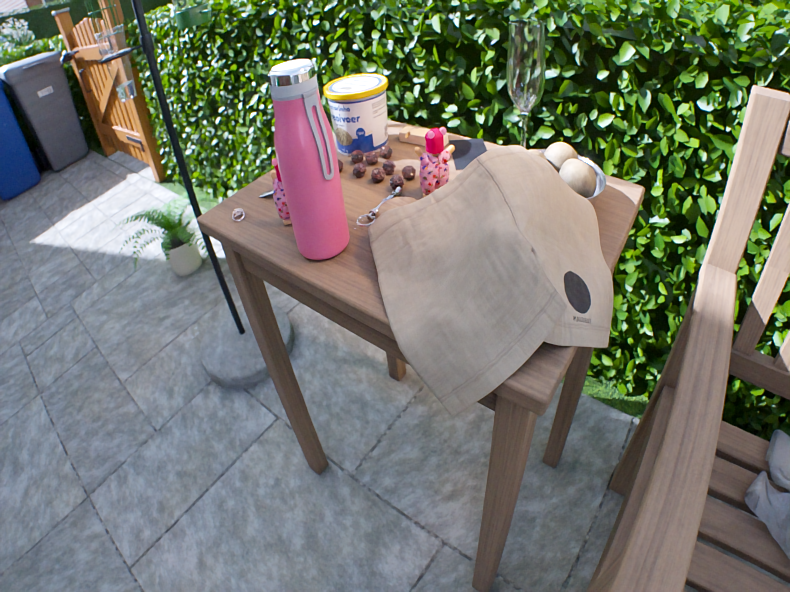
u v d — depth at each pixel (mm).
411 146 794
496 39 933
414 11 1138
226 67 1752
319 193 504
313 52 1331
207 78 1889
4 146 2716
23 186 2937
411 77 1228
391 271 501
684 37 714
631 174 887
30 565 903
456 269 443
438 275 467
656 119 814
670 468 387
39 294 1844
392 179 666
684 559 318
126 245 2083
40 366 1467
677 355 709
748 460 584
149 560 933
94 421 1266
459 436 1178
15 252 2209
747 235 549
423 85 1218
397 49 1104
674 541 333
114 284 1837
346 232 564
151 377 1407
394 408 1264
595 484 1023
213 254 1244
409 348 454
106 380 1403
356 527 1008
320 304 613
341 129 757
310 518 1030
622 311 1072
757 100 468
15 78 2605
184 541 978
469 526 988
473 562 923
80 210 2501
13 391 1371
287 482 1108
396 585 896
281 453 1175
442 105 1141
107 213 2399
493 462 528
